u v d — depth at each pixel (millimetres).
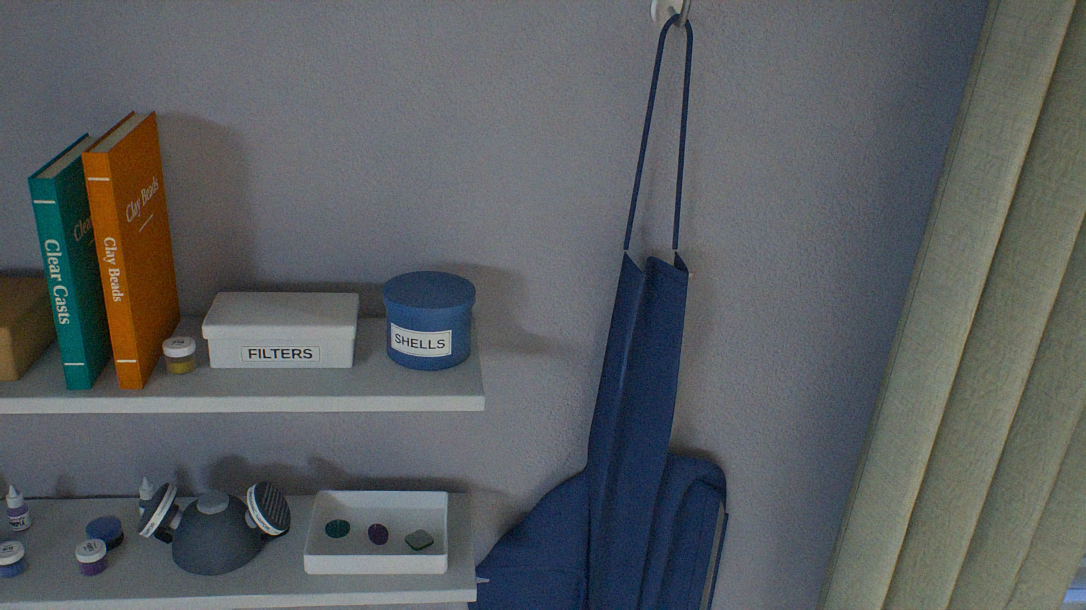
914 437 971
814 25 960
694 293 1086
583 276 1063
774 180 1032
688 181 1023
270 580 1006
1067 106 848
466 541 1082
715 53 963
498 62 946
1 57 898
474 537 1216
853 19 961
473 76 949
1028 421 1007
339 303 958
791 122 1004
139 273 865
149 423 1094
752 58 969
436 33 927
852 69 984
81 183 845
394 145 973
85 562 986
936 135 1027
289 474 1145
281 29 911
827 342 1134
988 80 844
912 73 993
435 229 1020
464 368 949
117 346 855
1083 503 1033
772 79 981
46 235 802
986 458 976
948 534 1038
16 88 912
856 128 1014
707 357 1127
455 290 947
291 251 1015
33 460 1101
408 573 1025
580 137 989
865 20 962
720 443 1187
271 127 953
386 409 897
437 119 966
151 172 903
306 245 1014
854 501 1080
